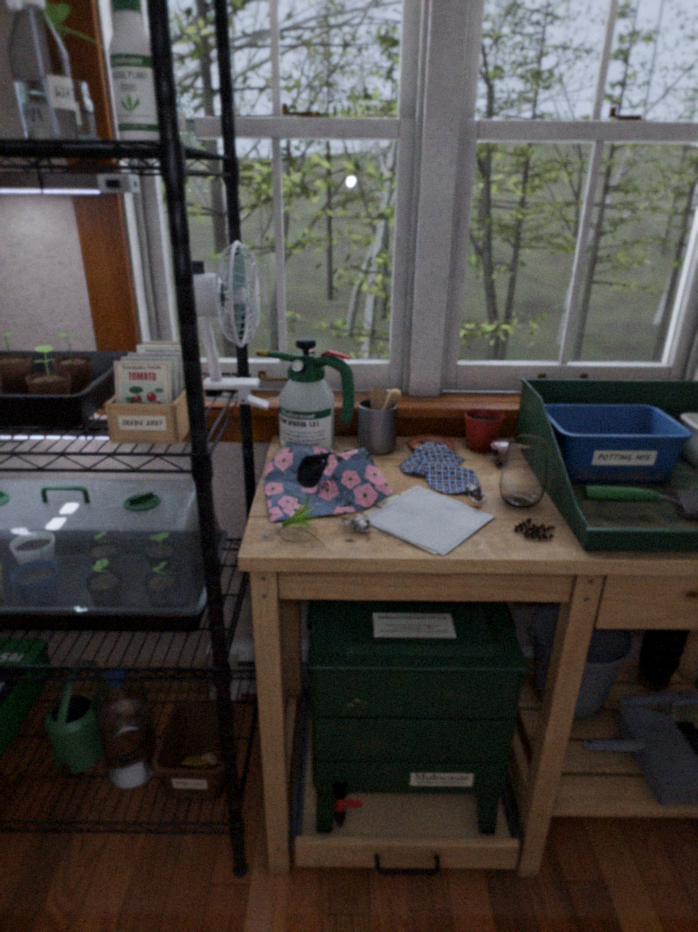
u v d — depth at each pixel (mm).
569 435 1134
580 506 1103
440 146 1224
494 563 954
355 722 1126
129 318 1320
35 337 1357
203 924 1213
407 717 1121
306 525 1013
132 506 1158
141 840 1368
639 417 1298
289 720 1546
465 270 1366
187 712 1392
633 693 1503
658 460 1163
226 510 1535
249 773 1527
